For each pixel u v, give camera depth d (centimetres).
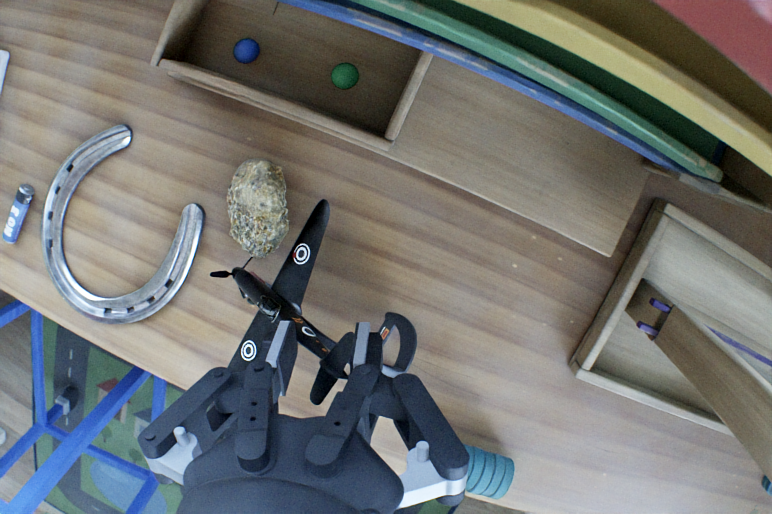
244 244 30.7
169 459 18.8
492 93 28.4
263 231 29.1
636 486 37.8
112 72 29.6
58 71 29.5
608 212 30.1
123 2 28.1
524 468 37.3
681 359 24.2
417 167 29.9
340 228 32.4
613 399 35.3
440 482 18.3
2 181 32.1
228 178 31.7
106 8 28.2
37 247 33.7
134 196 32.2
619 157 29.0
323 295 33.7
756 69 5.4
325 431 19.1
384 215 32.0
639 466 37.2
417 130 29.2
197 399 21.1
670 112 16.5
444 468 18.1
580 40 9.2
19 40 28.7
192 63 28.3
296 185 31.6
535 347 34.2
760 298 31.8
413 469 18.9
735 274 31.4
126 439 131.9
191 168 31.5
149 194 32.1
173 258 32.7
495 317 33.7
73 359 124.9
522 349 34.3
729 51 5.5
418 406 21.0
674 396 34.4
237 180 29.8
